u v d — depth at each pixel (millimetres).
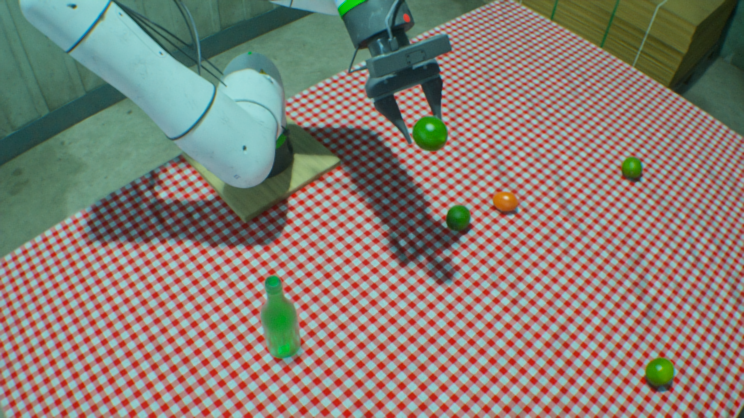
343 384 926
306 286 1048
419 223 1160
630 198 1242
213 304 1011
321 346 970
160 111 833
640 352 986
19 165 2211
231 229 1125
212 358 942
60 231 1096
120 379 902
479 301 1046
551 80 1522
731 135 1432
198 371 924
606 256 1129
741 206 1251
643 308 1049
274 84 1047
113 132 2363
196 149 889
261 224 1137
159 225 1122
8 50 1934
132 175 2200
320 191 1204
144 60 783
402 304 1034
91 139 2329
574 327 1017
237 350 955
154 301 1006
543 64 1572
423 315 1021
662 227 1190
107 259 1059
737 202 1259
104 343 943
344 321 1004
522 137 1354
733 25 2942
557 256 1123
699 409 911
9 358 903
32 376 887
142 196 1170
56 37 709
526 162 1297
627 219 1199
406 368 951
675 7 2344
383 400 911
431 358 965
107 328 962
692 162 1342
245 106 971
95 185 2155
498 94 1462
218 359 941
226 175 942
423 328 1003
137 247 1083
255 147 932
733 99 2828
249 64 1042
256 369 934
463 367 957
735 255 1148
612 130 1398
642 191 1260
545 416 902
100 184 2160
